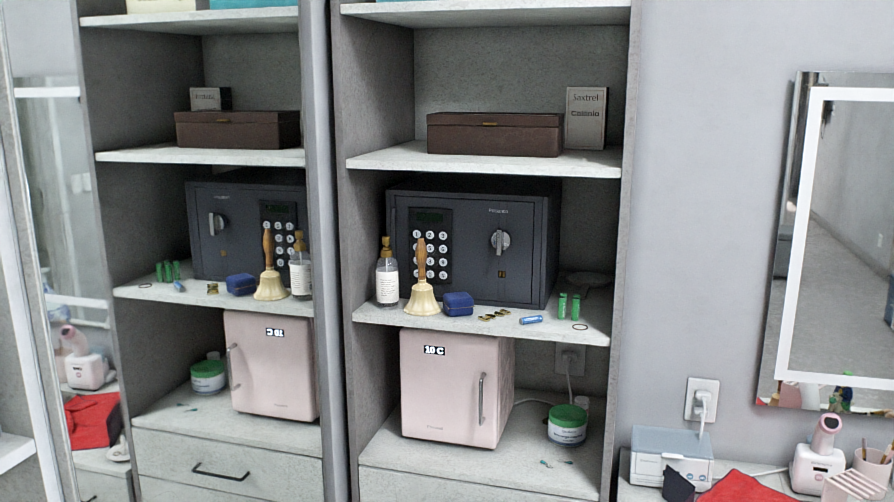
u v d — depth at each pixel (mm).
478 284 1481
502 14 1319
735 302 1691
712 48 1561
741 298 1684
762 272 1655
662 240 1703
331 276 1424
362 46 1404
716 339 1726
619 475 1734
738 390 1743
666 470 1621
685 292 1719
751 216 1630
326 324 1416
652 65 1607
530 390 1861
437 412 1555
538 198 1398
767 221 1622
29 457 756
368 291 1532
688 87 1597
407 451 1559
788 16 1501
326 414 1471
